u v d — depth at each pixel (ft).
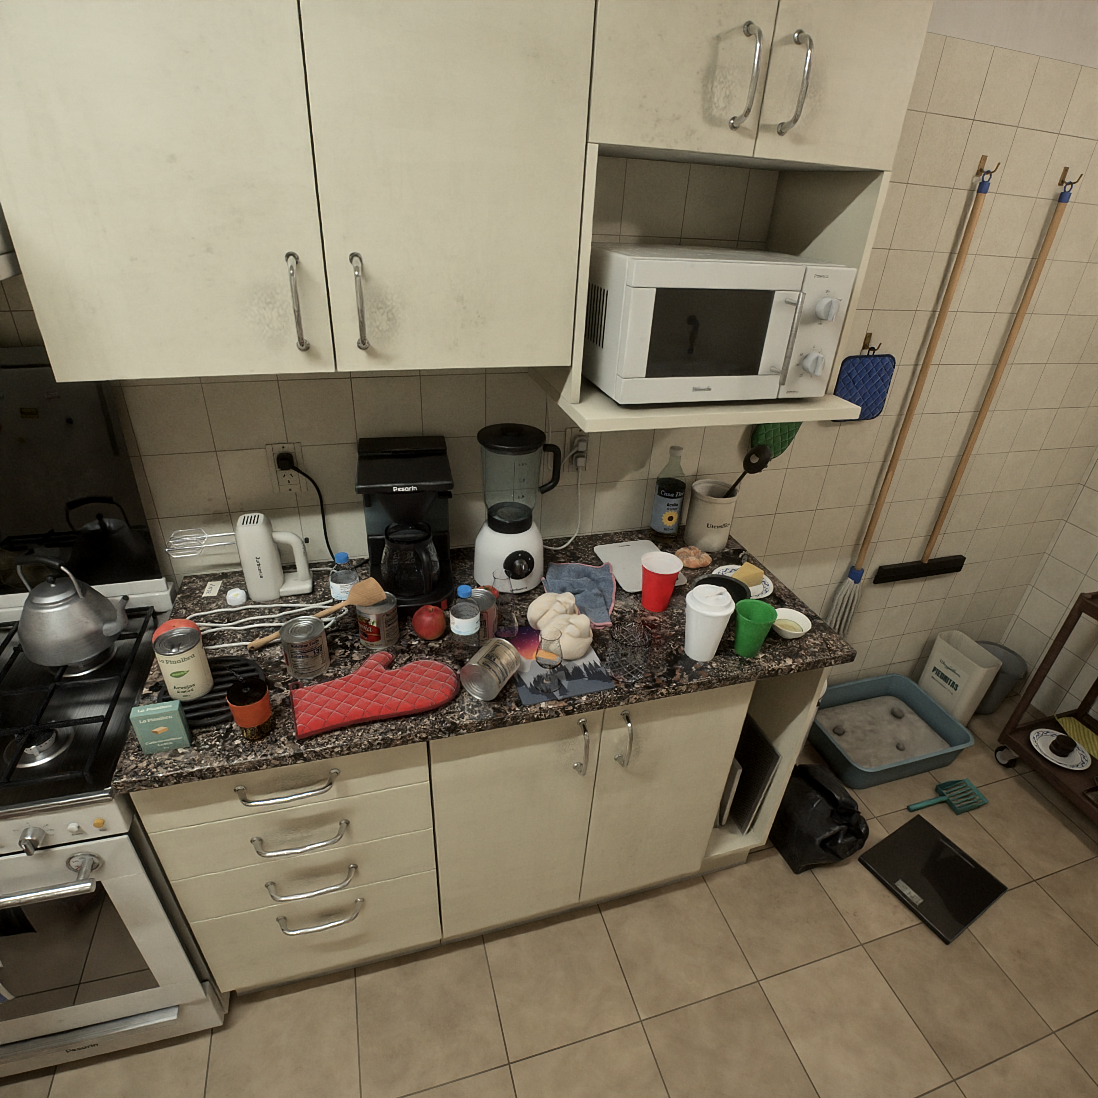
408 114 2.890
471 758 3.975
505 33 2.838
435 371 4.619
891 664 8.190
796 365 3.951
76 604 3.826
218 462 4.489
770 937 5.522
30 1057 3.966
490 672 3.683
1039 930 5.639
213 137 2.722
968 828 6.593
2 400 3.901
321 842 3.790
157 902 3.686
